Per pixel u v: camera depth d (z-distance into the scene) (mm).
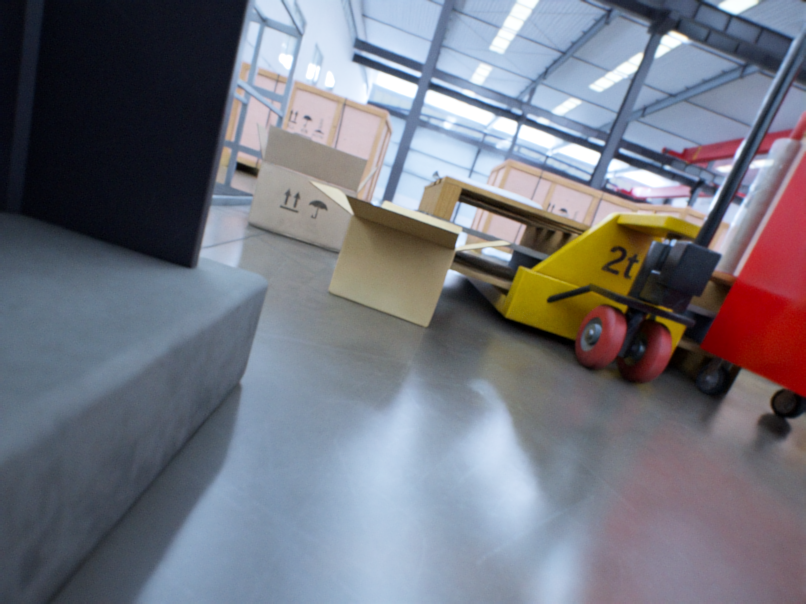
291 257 1358
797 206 1298
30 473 180
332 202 1699
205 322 337
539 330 1580
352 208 996
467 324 1274
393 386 671
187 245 426
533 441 647
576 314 1404
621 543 471
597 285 1294
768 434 1197
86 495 233
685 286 1063
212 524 321
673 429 945
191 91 391
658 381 1402
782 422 1428
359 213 1016
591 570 412
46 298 274
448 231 912
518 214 1754
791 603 468
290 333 740
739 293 1398
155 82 389
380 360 759
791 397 1483
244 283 447
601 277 1394
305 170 1646
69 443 201
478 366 915
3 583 185
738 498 697
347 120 5164
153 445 306
